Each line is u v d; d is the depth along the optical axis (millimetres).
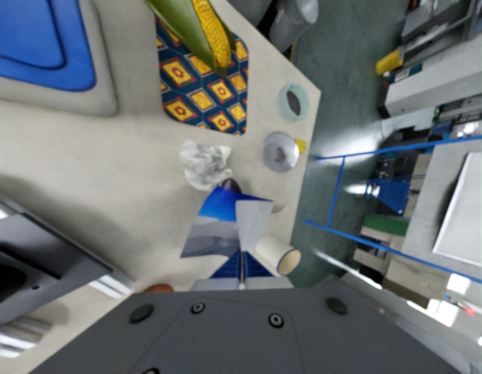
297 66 1217
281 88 279
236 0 660
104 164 155
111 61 143
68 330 166
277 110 285
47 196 137
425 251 941
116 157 160
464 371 1383
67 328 165
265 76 252
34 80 89
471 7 1718
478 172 788
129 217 178
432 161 942
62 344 165
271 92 267
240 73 221
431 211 931
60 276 136
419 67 2163
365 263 3304
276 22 779
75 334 170
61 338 163
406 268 2615
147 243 196
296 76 296
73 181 145
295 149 310
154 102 170
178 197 207
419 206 978
